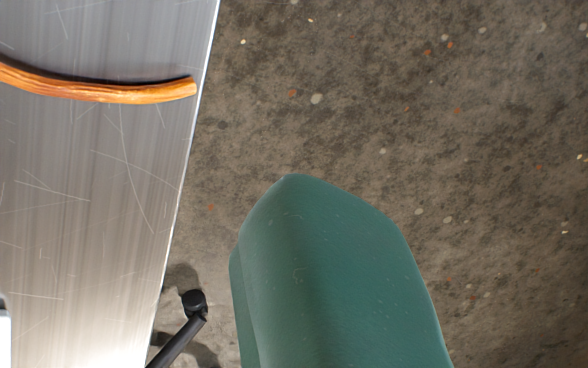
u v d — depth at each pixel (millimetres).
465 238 1819
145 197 311
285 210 79
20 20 251
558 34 1505
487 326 2080
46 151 285
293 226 77
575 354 2302
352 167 1575
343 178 1587
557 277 2024
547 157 1719
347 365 63
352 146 1539
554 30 1496
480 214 1779
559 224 1884
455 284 1922
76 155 289
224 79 1357
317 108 1454
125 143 292
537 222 1856
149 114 287
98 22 259
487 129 1613
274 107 1425
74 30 258
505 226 1832
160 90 276
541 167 1735
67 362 360
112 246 323
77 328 348
